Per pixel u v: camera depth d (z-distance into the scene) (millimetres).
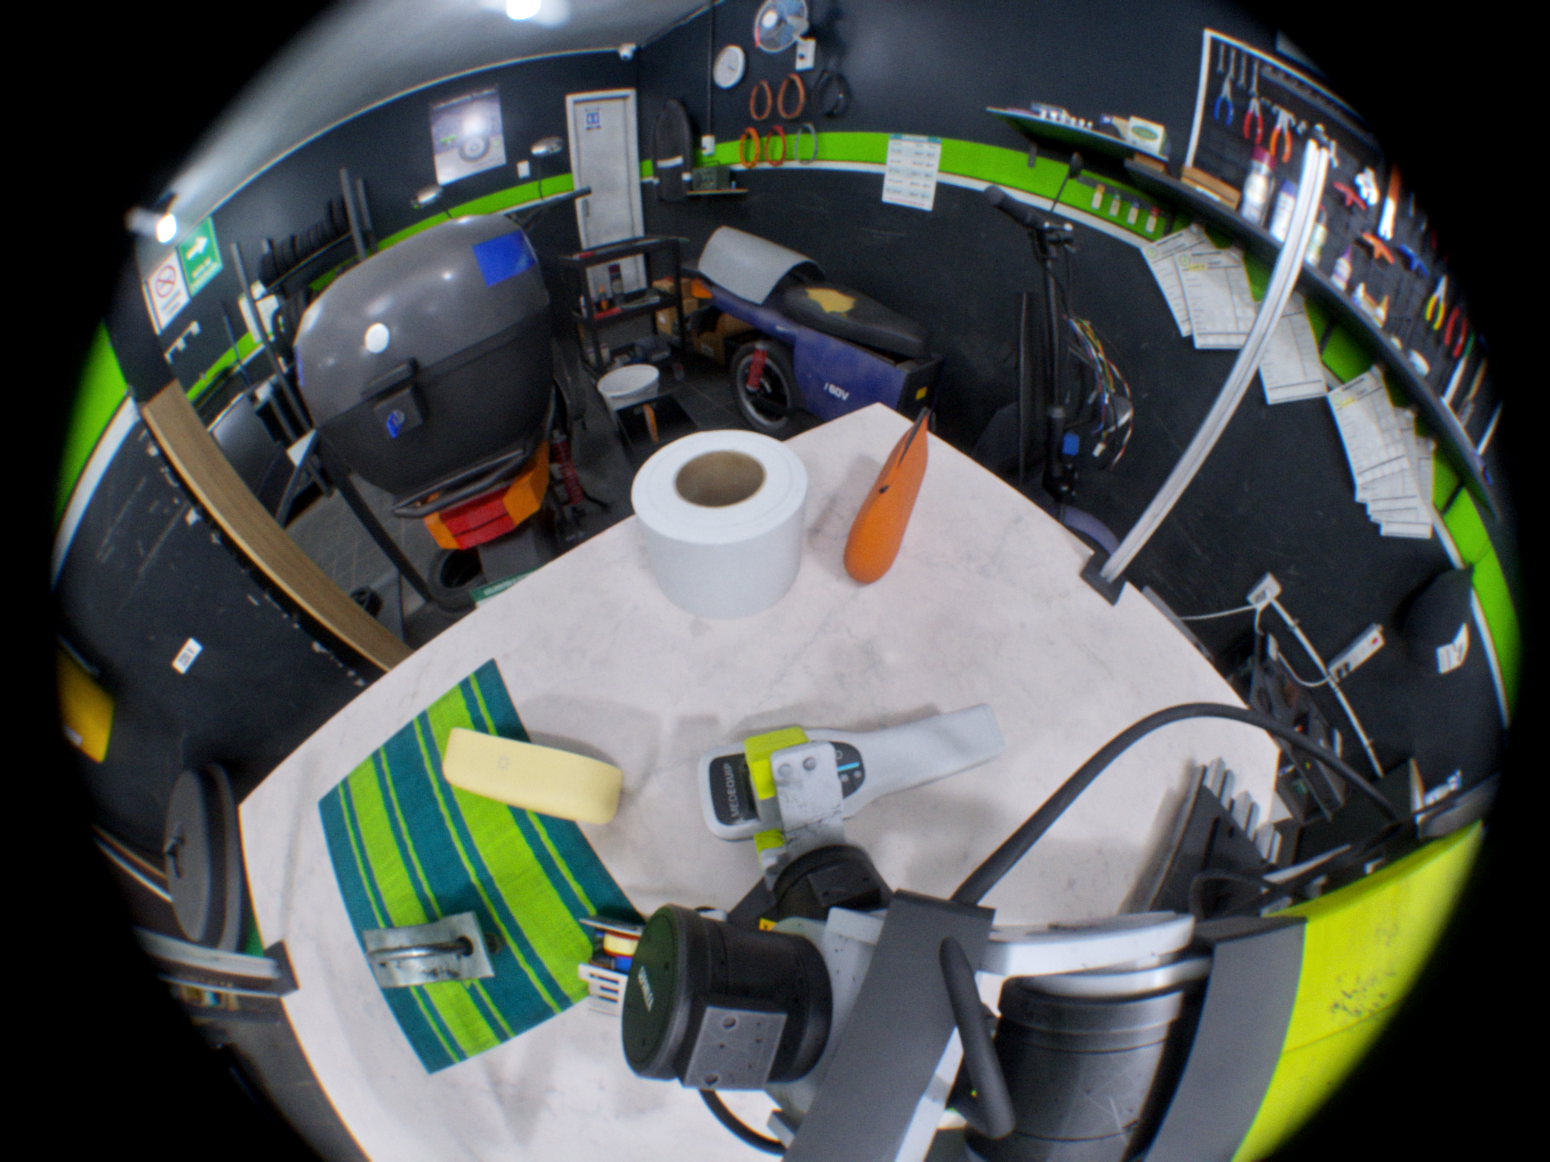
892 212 1215
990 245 1038
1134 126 333
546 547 884
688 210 2036
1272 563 734
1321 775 444
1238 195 251
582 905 234
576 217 2084
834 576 429
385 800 246
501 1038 146
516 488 569
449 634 362
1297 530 618
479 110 964
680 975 70
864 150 1082
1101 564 446
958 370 1463
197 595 184
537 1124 98
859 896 133
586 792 232
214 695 238
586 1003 186
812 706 346
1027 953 50
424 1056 104
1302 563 628
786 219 1598
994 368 1333
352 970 128
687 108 1417
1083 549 476
